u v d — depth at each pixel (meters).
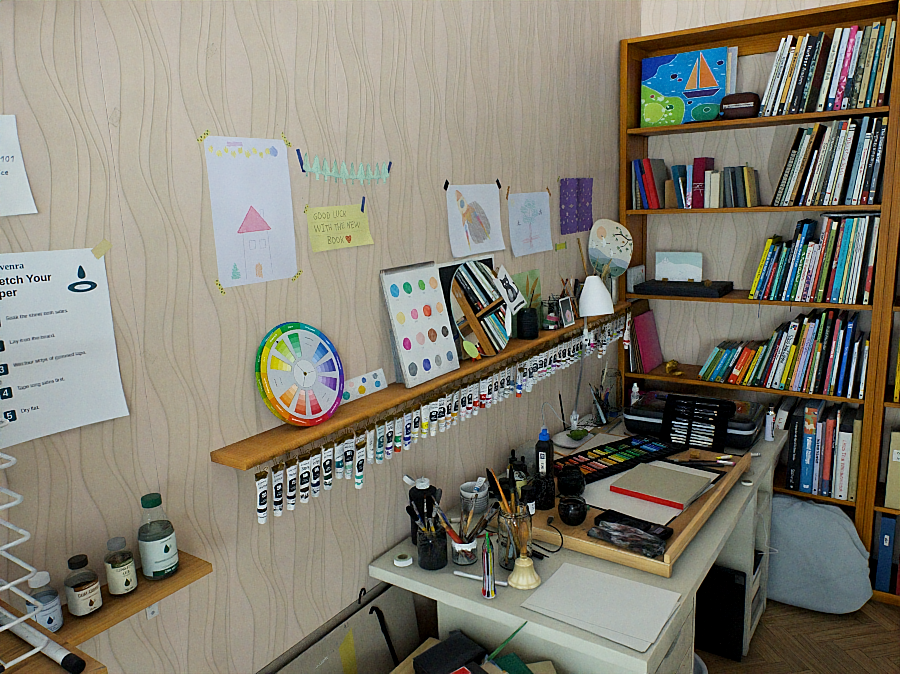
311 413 1.551
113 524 1.257
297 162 1.543
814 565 2.677
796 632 2.635
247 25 1.404
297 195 1.551
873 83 2.464
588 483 2.167
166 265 1.301
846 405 2.934
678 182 2.912
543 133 2.468
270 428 1.543
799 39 2.563
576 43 2.622
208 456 1.414
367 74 1.703
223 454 1.400
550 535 1.889
